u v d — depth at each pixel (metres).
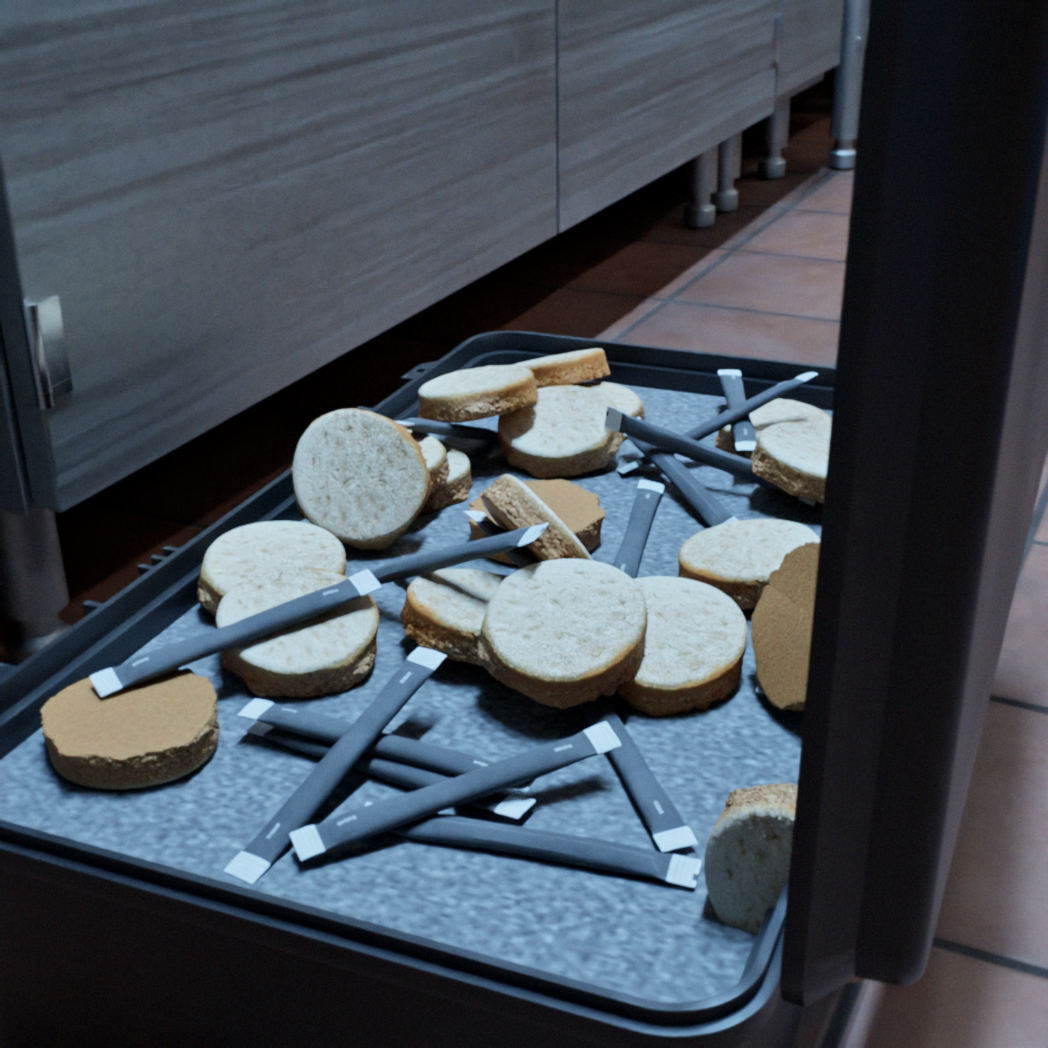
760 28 1.535
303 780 0.498
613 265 1.538
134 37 0.692
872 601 0.301
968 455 0.286
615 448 0.725
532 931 0.428
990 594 0.351
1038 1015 0.569
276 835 0.462
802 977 0.342
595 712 0.521
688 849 0.461
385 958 0.395
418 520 0.682
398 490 0.642
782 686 0.522
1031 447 0.449
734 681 0.539
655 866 0.446
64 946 0.464
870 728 0.316
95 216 0.689
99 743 0.493
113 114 0.688
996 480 0.293
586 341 0.847
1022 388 0.331
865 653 0.307
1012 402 0.301
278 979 0.429
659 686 0.522
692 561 0.606
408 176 0.941
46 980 0.477
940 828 0.327
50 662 0.538
